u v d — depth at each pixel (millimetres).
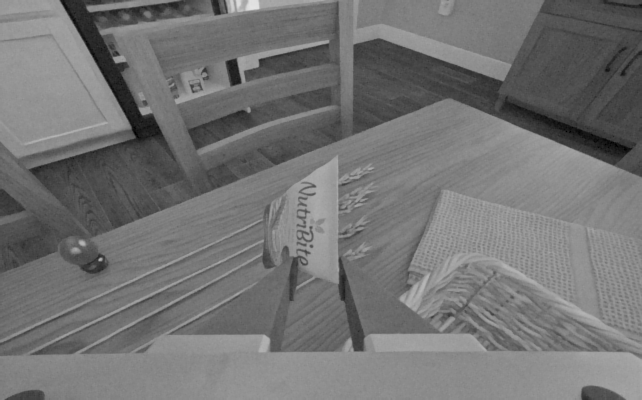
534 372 64
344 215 451
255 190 486
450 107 677
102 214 1397
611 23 1466
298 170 521
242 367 66
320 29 636
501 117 2031
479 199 478
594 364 67
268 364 67
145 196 1480
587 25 1530
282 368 65
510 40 2251
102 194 1487
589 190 495
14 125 1389
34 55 1276
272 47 614
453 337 87
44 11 1209
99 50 1374
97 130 1582
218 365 66
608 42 1511
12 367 66
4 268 1200
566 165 539
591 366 67
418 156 552
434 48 2699
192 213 451
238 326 100
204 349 81
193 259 396
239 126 1915
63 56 1327
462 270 292
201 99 583
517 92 1917
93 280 373
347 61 704
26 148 1462
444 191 467
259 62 2610
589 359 69
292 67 2545
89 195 1481
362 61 2651
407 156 551
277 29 595
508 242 409
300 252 192
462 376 63
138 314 345
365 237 424
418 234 428
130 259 395
